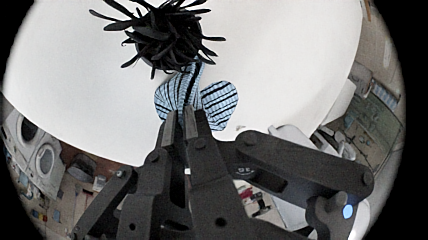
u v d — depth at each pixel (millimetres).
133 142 188
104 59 105
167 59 83
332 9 93
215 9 105
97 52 96
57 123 117
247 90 181
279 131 240
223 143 51
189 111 75
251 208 2877
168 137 58
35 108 75
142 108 157
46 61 59
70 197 994
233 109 190
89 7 58
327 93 258
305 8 104
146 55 84
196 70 113
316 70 190
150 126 178
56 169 786
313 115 300
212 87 159
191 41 81
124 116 156
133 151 201
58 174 818
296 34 135
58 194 713
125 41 60
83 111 129
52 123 112
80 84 107
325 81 222
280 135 222
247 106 200
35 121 83
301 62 170
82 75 103
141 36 71
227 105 182
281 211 163
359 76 610
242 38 132
